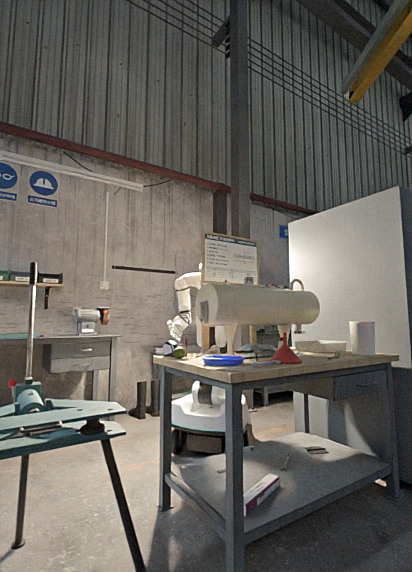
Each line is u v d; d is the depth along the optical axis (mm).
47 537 1432
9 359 2880
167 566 1262
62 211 3243
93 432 1046
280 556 1316
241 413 1220
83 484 1897
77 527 1501
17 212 3021
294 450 1951
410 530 1480
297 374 1365
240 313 1606
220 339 2366
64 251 3218
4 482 1921
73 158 3350
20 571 1237
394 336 1907
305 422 2265
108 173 3543
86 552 1339
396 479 1751
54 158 3247
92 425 1063
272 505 1370
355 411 2085
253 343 2134
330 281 2302
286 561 1289
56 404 1160
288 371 1336
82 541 1406
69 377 3138
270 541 1406
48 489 1841
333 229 2306
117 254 3516
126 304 3520
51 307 3107
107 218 3474
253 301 1648
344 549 1357
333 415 2219
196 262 4071
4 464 2163
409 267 1910
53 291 3129
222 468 1713
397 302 1903
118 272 3503
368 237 2080
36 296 3044
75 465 2147
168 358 1657
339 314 2225
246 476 1625
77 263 3277
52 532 1466
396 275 1917
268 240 4809
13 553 1333
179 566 1262
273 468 1713
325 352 1924
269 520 1267
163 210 3879
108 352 2700
